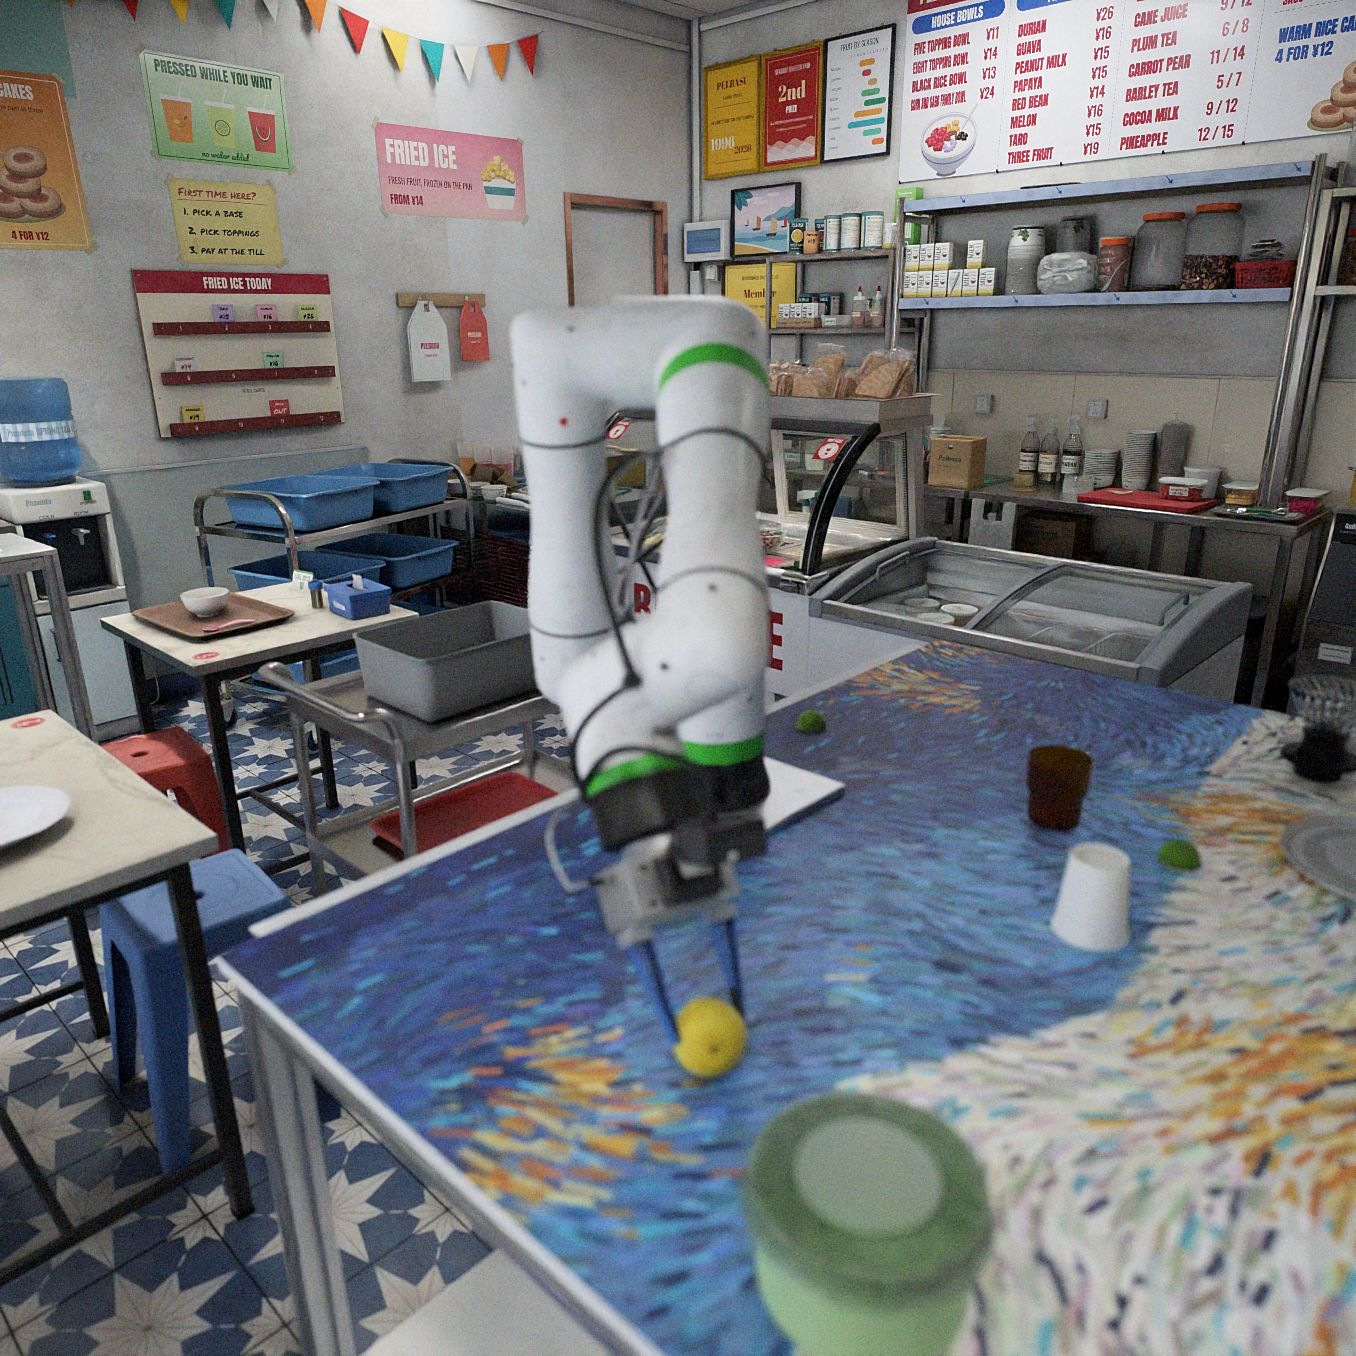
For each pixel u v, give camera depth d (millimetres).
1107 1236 751
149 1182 1869
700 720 1346
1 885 1430
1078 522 4480
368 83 4355
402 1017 999
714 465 1009
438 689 1894
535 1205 784
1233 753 1571
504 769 2458
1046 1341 675
